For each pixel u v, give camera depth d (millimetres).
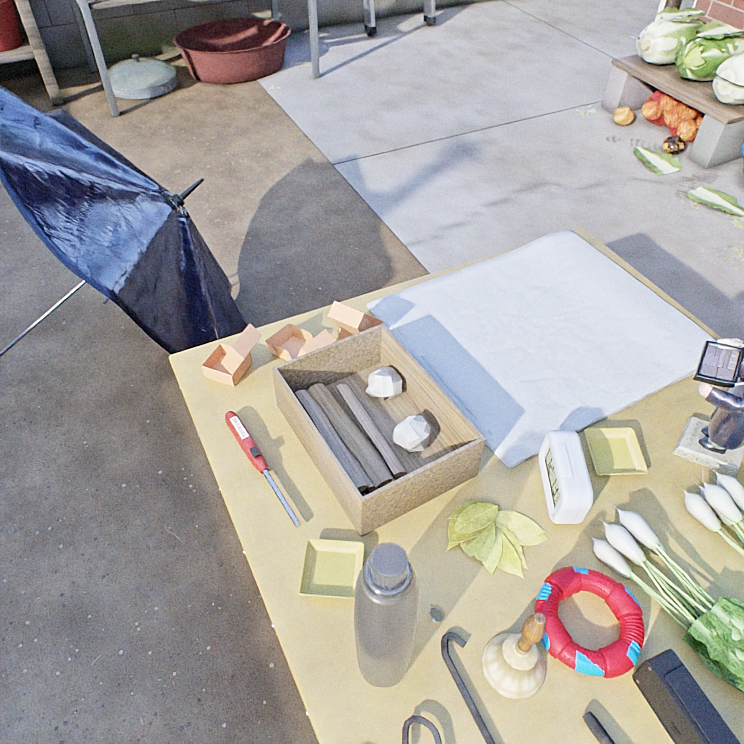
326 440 1016
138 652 1240
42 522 1431
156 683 1200
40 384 1711
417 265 2092
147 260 1325
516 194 2396
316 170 2513
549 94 3011
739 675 778
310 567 905
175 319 1391
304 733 1141
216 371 1136
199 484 1504
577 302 1311
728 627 815
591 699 796
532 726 774
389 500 914
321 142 2657
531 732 770
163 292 1372
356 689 801
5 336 1841
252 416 1103
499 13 3784
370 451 1009
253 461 1014
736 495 949
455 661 826
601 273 1365
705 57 2494
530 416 1101
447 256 2123
